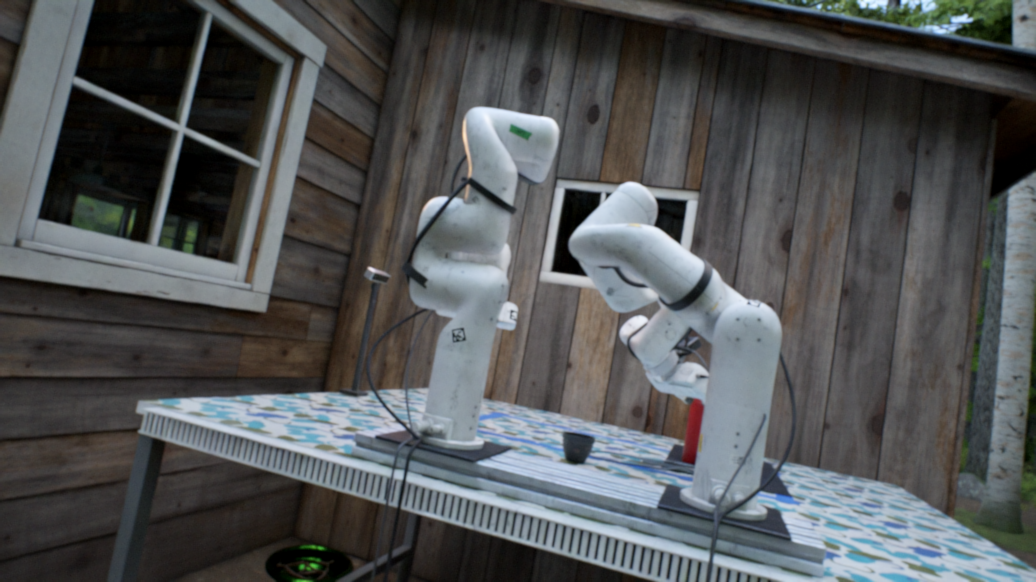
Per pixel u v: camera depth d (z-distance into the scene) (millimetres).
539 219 2619
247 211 2291
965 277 2121
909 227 2195
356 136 2807
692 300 943
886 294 2187
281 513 2671
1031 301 6351
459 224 1055
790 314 2272
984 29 8810
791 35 2254
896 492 1754
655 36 2581
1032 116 2267
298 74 2388
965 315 2105
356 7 2679
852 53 2182
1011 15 8595
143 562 2033
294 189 2473
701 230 2411
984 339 10209
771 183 2358
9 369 1567
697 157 2456
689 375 1366
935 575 923
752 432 891
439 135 2822
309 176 2539
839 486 1677
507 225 1077
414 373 2690
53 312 1652
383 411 1573
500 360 2581
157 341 1974
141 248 1887
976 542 1229
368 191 2893
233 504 2395
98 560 1879
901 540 1127
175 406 1169
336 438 1146
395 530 915
